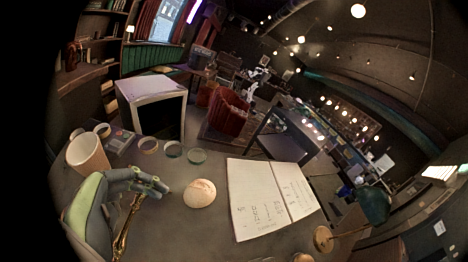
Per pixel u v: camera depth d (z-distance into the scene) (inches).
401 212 38.62
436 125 37.22
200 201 7.41
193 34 78.96
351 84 149.82
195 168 11.03
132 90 12.24
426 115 47.48
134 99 11.79
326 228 12.54
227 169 13.27
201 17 66.89
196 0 35.59
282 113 32.96
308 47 147.30
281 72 259.87
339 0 31.00
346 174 41.70
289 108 119.05
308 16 69.19
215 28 114.77
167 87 21.67
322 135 44.01
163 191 4.11
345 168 43.81
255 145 79.39
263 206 11.66
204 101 72.62
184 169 10.01
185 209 7.08
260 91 195.91
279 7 72.07
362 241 40.17
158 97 17.71
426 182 32.69
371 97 118.41
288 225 11.23
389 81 73.85
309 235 11.14
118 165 4.37
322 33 87.29
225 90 59.68
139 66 31.40
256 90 192.61
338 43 87.31
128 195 3.87
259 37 182.07
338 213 20.56
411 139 107.58
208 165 12.47
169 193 5.85
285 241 9.32
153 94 16.53
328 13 51.03
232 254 6.01
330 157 160.88
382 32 32.92
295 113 47.23
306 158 28.86
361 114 211.79
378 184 133.71
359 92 138.30
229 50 185.88
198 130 58.01
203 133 58.61
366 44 57.69
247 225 8.83
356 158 133.71
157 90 18.25
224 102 48.39
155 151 8.77
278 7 72.65
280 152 42.72
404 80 51.78
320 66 200.75
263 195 12.99
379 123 163.99
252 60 218.41
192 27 66.87
